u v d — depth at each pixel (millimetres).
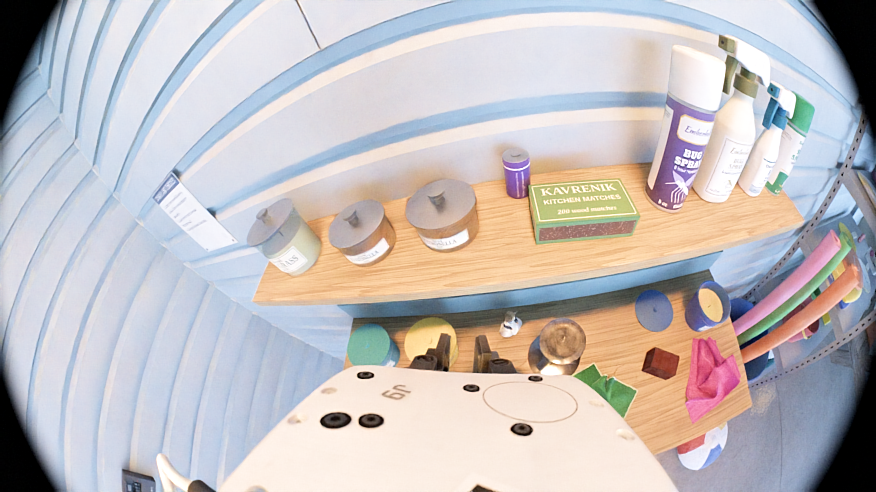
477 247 289
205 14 132
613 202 228
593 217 225
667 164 197
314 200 400
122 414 233
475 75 238
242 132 288
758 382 410
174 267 584
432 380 80
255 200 405
